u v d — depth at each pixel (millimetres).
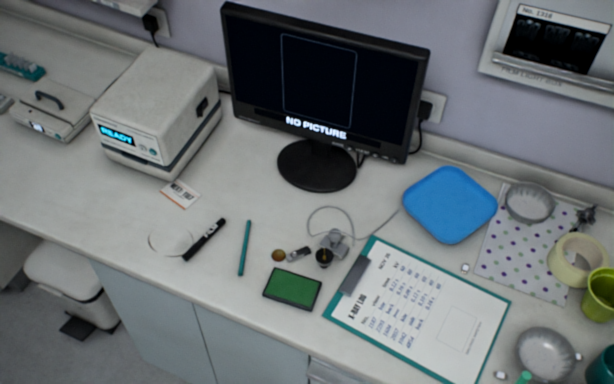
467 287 1255
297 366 1403
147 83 1374
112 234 1341
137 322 1695
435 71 1304
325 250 1269
